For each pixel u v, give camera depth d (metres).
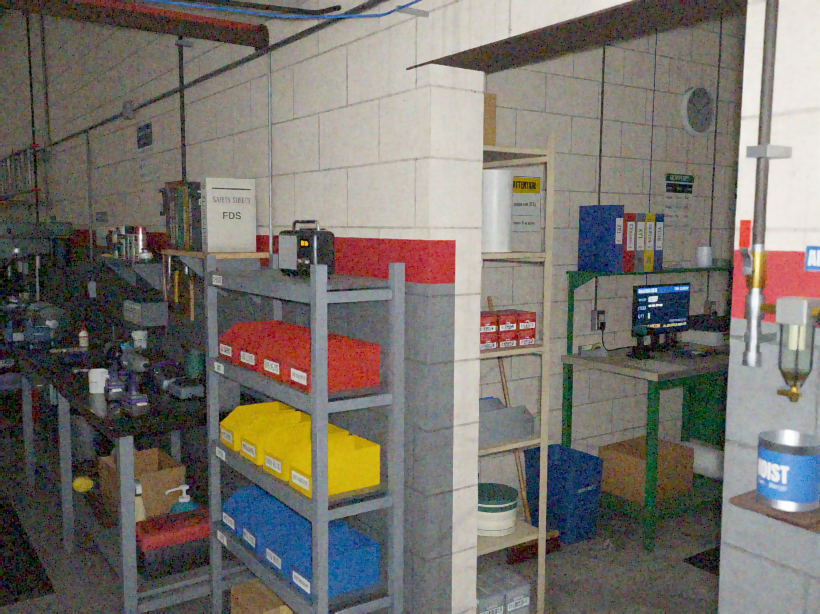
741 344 1.454
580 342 4.402
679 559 3.822
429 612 2.382
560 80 4.133
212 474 2.938
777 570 1.421
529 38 1.908
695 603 3.379
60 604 3.341
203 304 3.866
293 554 2.499
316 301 2.154
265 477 2.510
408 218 2.337
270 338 2.762
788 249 1.370
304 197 2.896
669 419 4.931
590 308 4.424
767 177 1.337
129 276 4.802
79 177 5.996
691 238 4.896
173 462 3.941
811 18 1.318
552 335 4.269
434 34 2.182
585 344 4.427
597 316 4.398
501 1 1.947
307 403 2.231
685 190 4.817
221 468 3.778
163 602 2.984
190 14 2.949
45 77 6.809
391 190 2.406
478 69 2.282
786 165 1.365
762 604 1.450
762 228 1.344
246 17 2.995
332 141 2.697
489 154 2.700
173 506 3.417
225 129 3.501
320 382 2.183
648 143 4.582
